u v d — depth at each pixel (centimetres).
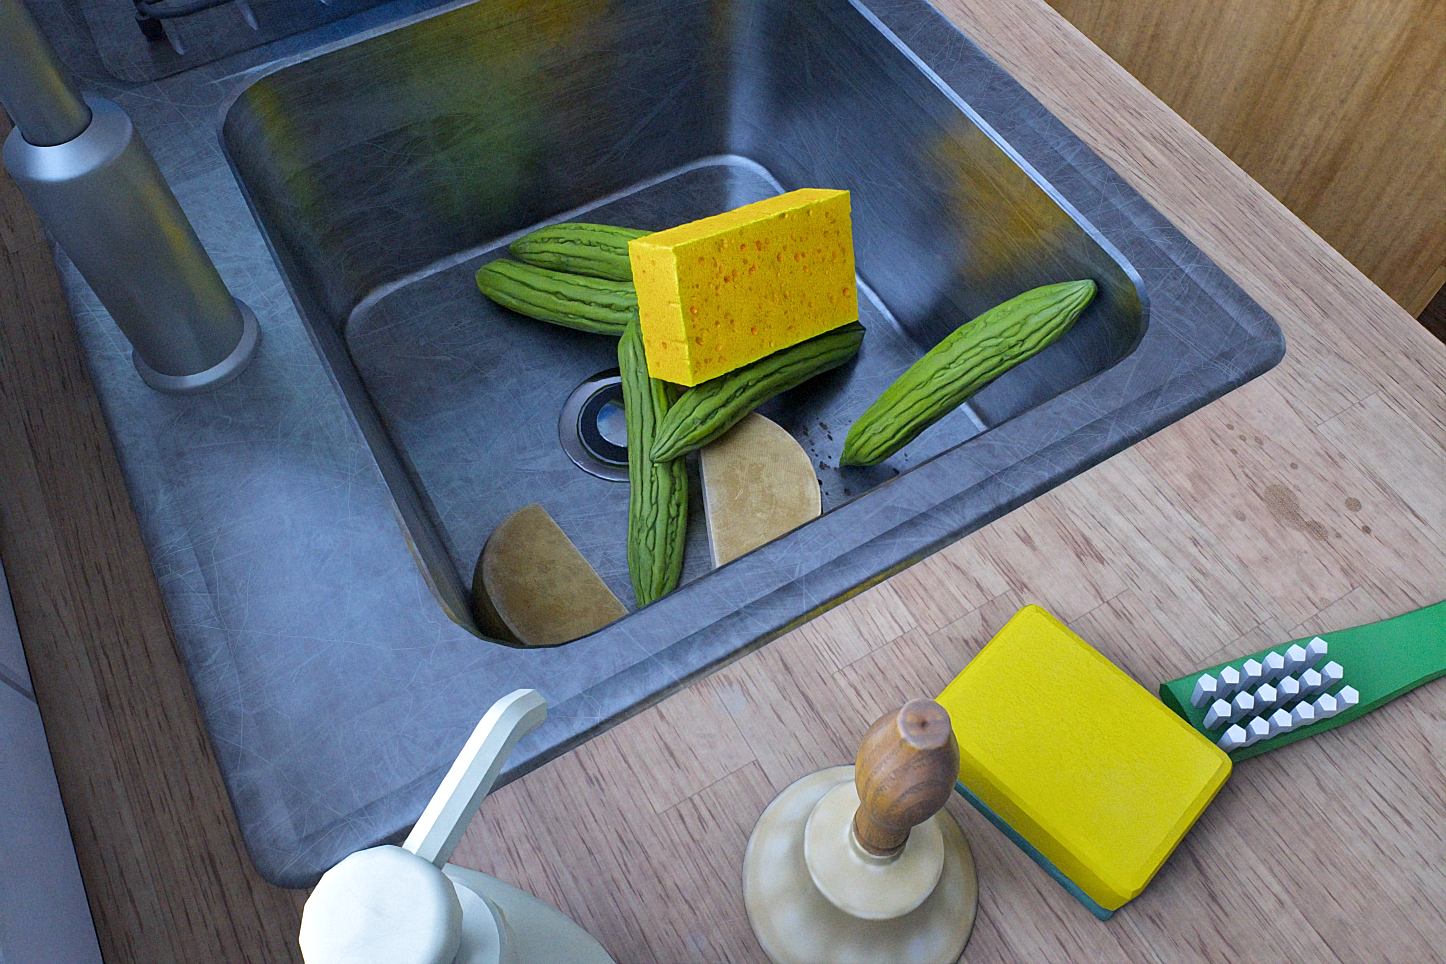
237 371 50.6
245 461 48.3
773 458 66.8
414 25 65.2
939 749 25.6
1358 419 49.7
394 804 40.2
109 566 45.8
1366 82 113.7
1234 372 50.6
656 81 77.2
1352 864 39.3
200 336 48.5
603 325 70.8
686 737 41.9
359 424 50.6
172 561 45.5
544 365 74.0
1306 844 39.7
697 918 38.5
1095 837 36.2
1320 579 45.4
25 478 48.2
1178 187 57.5
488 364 74.1
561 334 75.5
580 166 79.1
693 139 82.7
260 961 37.7
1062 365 62.0
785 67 75.7
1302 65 116.1
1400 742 41.7
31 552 46.2
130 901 38.7
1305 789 40.8
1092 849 36.0
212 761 41.4
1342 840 39.8
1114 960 37.7
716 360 63.2
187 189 57.3
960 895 37.7
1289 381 50.8
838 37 68.6
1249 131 124.9
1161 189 57.5
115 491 47.8
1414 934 38.0
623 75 75.4
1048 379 63.7
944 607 44.8
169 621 44.5
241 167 61.7
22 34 36.8
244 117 62.6
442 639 43.8
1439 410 49.9
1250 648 43.8
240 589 45.0
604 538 67.0
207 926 38.3
